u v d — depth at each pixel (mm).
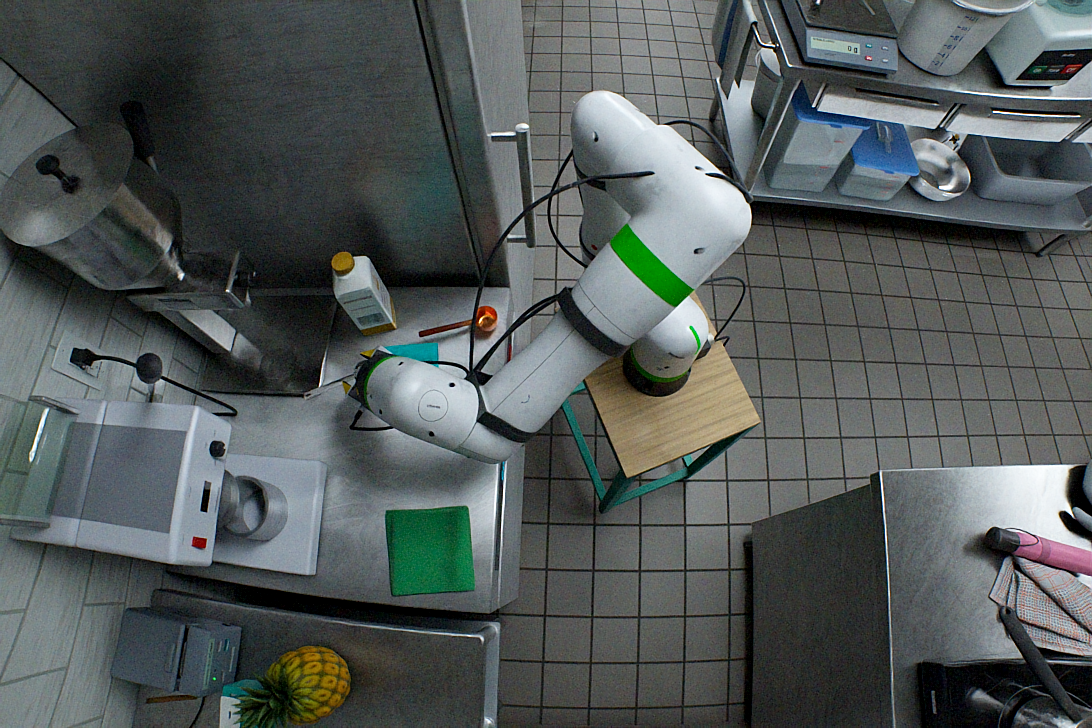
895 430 1899
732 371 1230
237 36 600
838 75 1370
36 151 626
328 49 634
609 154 683
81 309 774
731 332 2060
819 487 1841
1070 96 1333
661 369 1091
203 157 817
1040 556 849
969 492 945
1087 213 2138
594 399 1218
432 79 701
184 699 853
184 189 895
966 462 1839
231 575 978
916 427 1899
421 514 1005
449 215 993
